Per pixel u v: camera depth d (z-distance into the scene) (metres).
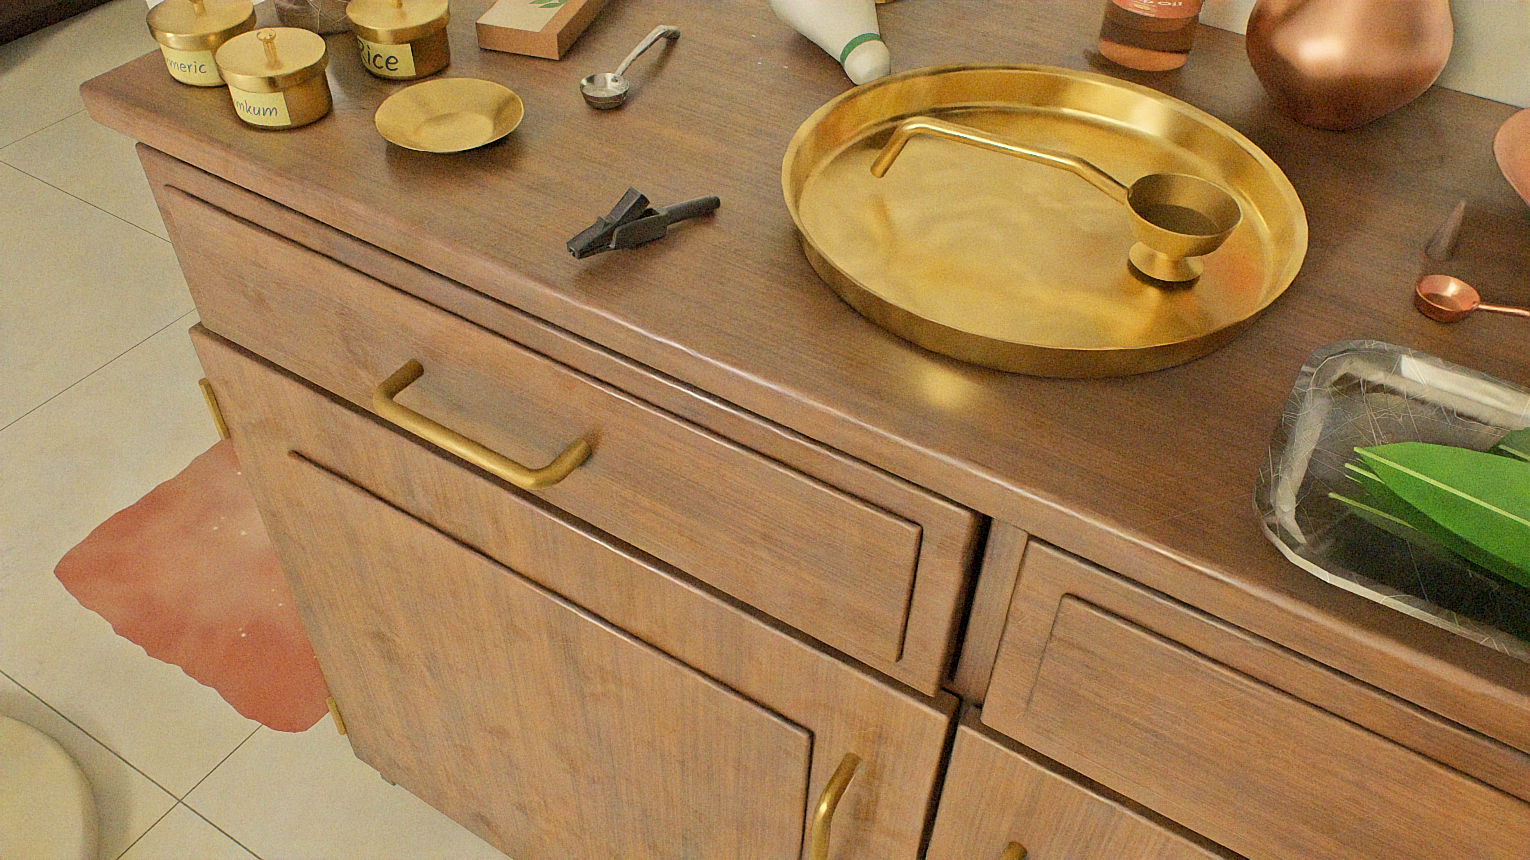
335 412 0.723
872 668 0.593
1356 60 0.603
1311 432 0.477
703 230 0.570
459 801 1.031
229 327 0.725
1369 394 0.497
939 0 0.761
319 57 0.614
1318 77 0.615
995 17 0.746
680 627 0.655
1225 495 0.455
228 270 0.682
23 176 1.915
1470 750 0.418
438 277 0.585
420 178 0.595
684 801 0.774
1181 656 0.460
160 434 1.507
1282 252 0.555
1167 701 0.479
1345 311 0.540
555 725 0.812
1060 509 0.451
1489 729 0.404
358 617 0.888
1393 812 0.449
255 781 1.168
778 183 0.601
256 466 0.835
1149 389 0.498
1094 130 0.647
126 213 1.850
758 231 0.570
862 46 0.658
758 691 0.652
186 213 0.669
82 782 1.134
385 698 0.961
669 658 0.677
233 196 0.639
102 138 2.004
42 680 1.243
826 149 0.618
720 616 0.627
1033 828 0.588
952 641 0.550
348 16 0.649
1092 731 0.515
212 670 1.257
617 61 0.690
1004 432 0.476
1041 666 0.508
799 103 0.661
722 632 0.635
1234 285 0.550
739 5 0.747
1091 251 0.566
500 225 0.568
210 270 0.694
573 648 0.729
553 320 0.548
